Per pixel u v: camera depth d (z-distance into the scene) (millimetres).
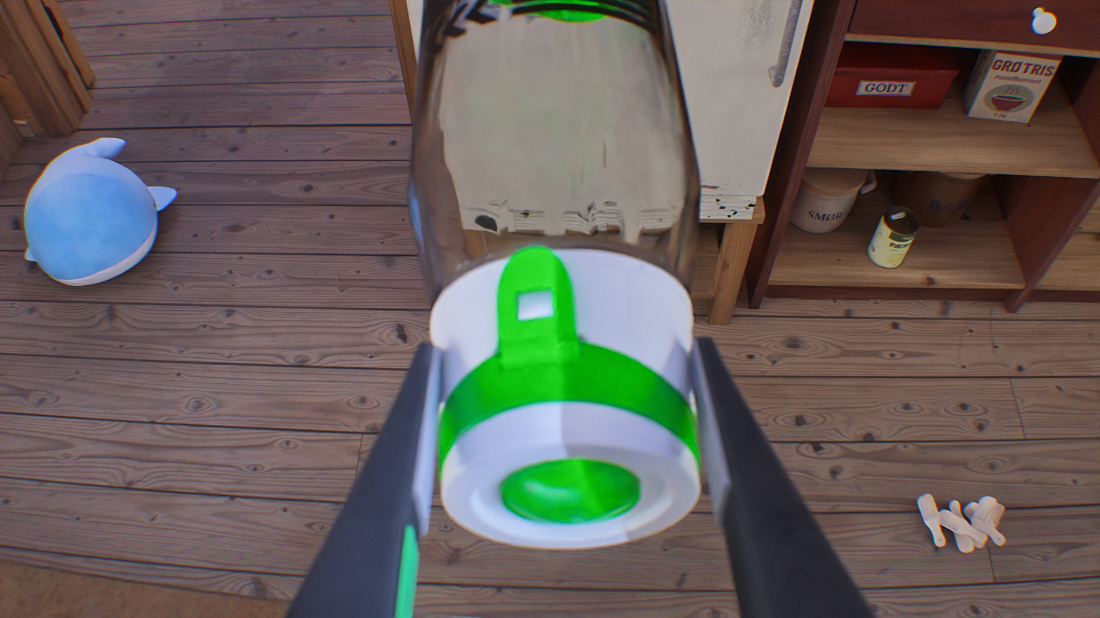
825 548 143
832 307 1737
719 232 1856
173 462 1553
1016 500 1478
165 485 1526
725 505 162
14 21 1789
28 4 1826
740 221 1432
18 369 1674
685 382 193
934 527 1445
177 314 1751
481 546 1459
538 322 181
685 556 1442
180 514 1493
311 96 2128
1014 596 1374
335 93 2140
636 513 206
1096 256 1680
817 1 1230
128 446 1572
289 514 1495
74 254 1647
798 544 144
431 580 1425
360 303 1761
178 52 2264
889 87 1409
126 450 1567
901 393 1617
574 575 1427
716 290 1618
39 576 626
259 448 1571
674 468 180
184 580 1420
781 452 1552
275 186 1958
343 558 143
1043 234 1572
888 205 1766
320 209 1913
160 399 1633
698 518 1482
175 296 1779
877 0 1112
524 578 1425
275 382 1654
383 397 1633
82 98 2087
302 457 1560
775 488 155
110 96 2166
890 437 1563
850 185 1606
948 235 1717
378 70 2188
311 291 1781
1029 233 1628
